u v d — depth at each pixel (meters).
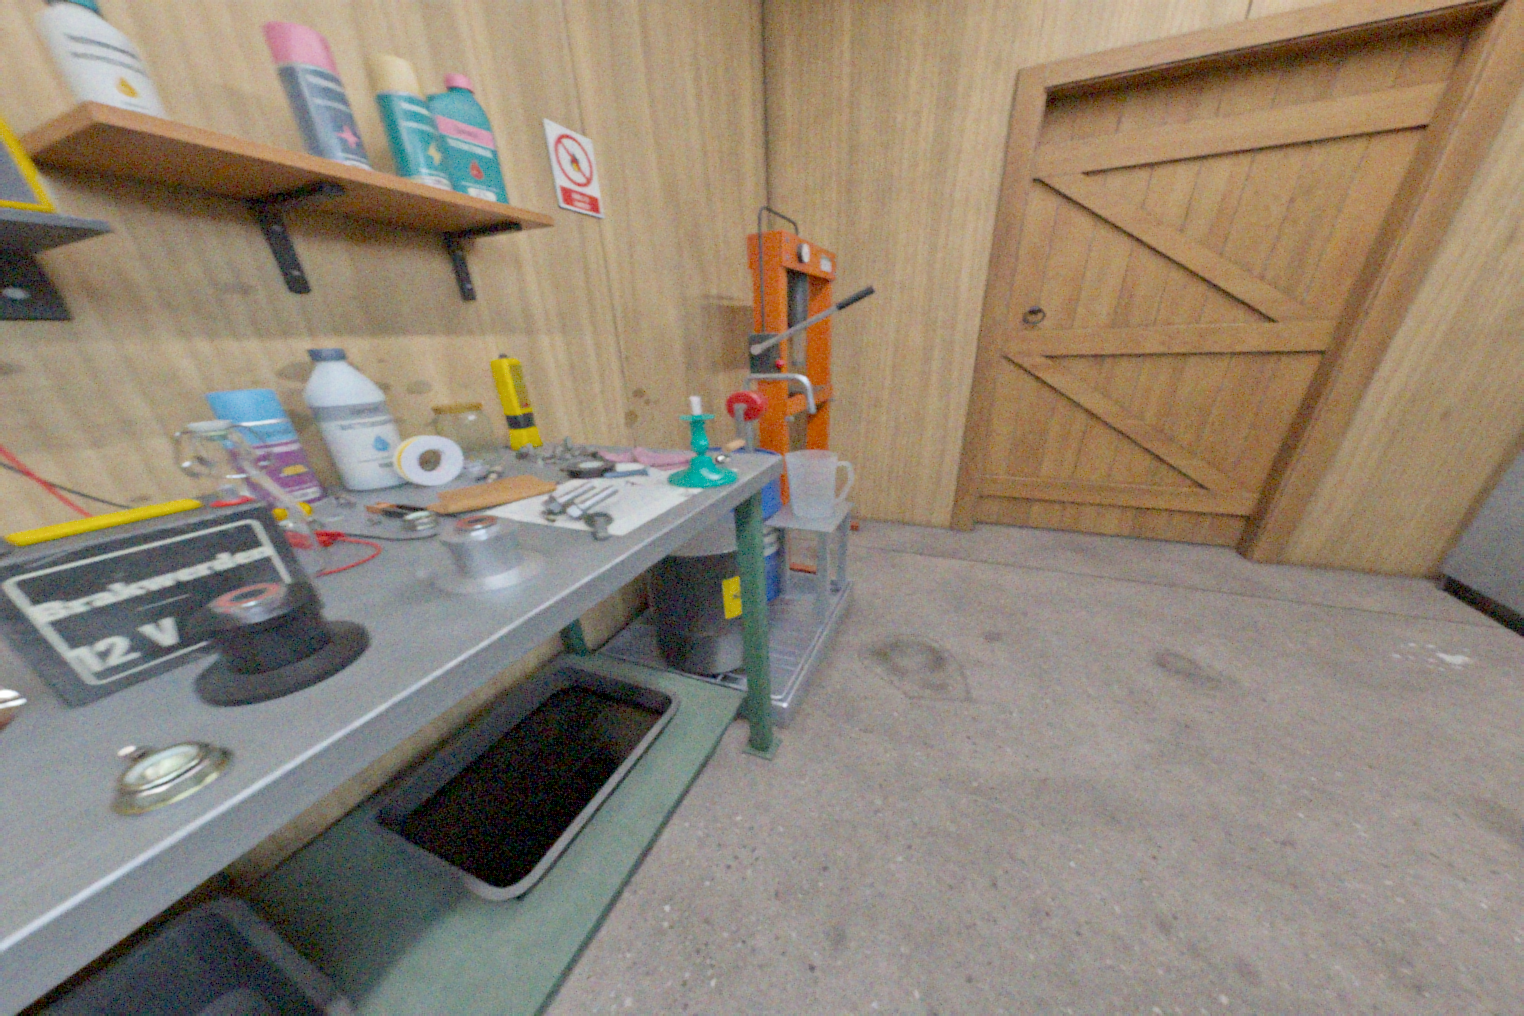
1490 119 1.314
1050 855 0.908
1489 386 1.527
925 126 1.783
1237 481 1.978
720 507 0.672
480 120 0.805
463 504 0.627
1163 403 1.961
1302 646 1.451
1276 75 1.504
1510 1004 0.691
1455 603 1.632
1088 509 2.236
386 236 0.821
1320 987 0.716
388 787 0.913
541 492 0.688
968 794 1.033
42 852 0.217
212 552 0.346
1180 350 1.855
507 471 0.840
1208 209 1.682
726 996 0.732
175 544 0.330
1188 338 1.831
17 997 0.187
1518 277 1.416
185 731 0.284
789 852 0.932
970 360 2.053
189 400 0.643
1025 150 1.697
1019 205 1.766
